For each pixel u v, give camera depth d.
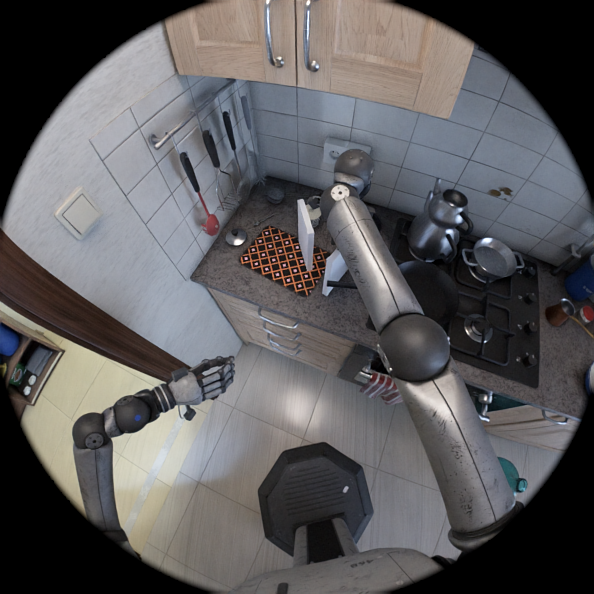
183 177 0.745
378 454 1.453
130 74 0.472
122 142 0.523
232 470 1.424
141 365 0.836
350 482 1.180
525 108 0.587
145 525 1.272
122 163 0.544
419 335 0.343
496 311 0.867
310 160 1.041
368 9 0.348
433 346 0.338
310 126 0.916
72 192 0.467
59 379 1.646
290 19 0.402
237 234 1.015
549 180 0.715
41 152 0.374
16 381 1.521
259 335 1.393
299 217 0.872
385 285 0.390
